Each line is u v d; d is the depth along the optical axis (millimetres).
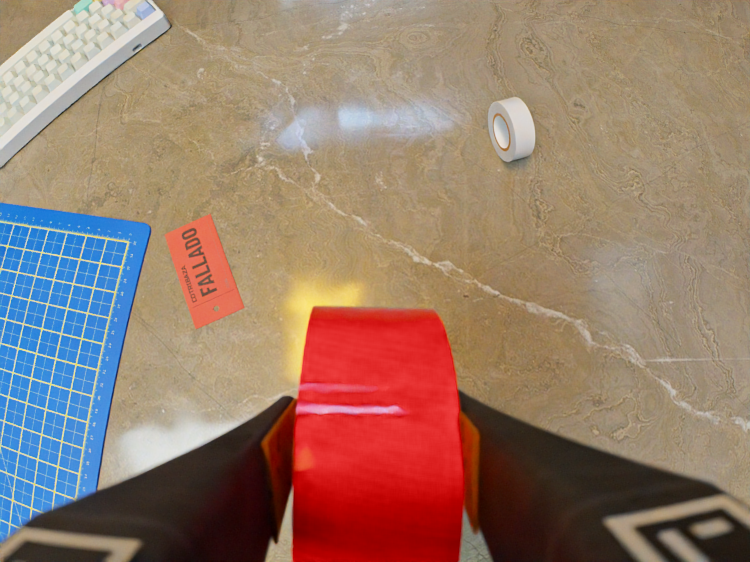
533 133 365
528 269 392
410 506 78
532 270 391
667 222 398
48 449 365
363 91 430
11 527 349
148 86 439
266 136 423
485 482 68
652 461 355
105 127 431
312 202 408
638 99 425
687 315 380
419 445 82
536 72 432
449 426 83
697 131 417
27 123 412
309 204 408
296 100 430
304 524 77
